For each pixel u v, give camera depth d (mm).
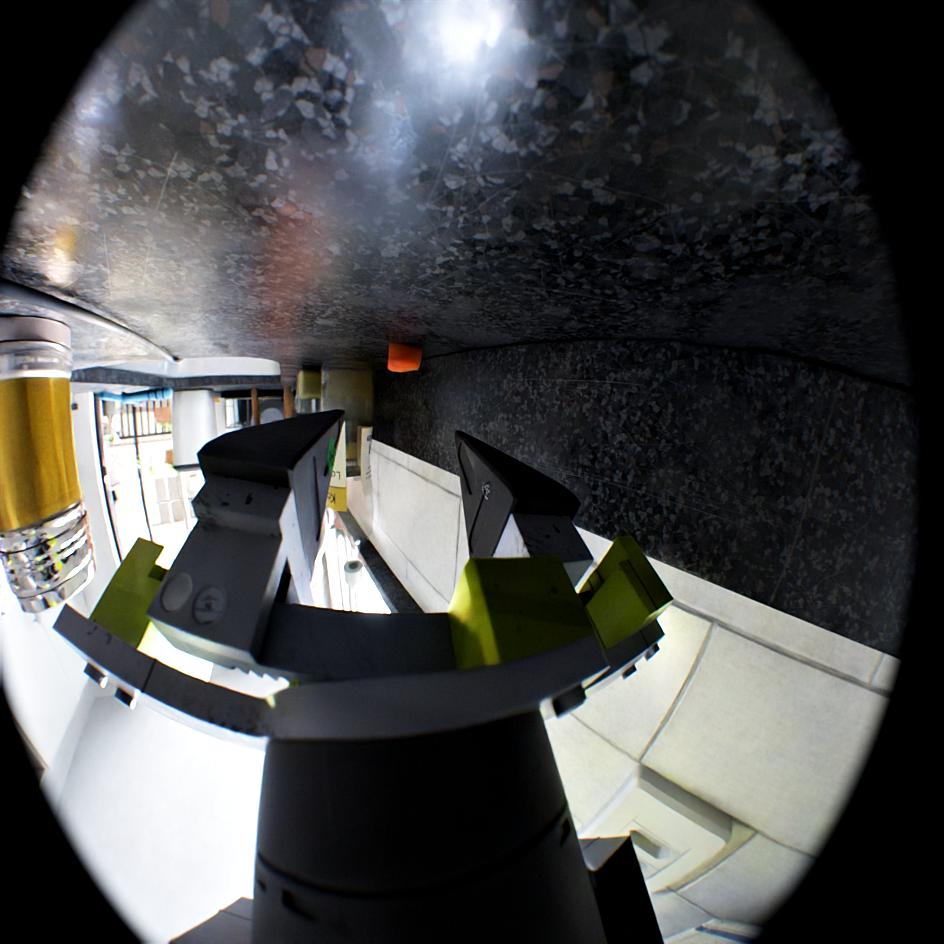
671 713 75
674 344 69
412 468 277
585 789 111
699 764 55
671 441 74
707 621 68
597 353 98
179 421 407
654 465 81
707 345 58
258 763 746
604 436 99
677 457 73
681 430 71
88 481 438
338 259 57
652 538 82
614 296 59
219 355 149
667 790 62
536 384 127
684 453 70
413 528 285
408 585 321
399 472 305
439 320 112
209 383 405
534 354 126
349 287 76
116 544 599
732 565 53
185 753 548
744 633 51
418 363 172
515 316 95
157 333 69
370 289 79
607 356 94
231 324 91
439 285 76
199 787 466
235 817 463
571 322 88
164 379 299
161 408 1456
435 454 209
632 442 88
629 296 55
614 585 55
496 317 100
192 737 643
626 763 91
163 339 79
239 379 458
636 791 73
